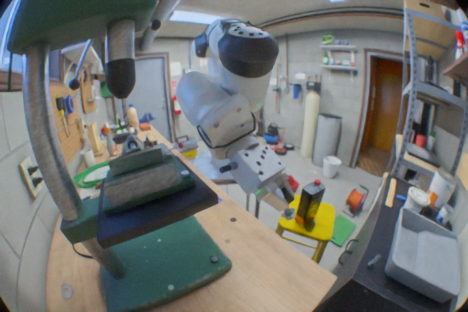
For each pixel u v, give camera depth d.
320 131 2.374
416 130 0.776
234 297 0.231
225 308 0.210
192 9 1.568
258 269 0.287
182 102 0.268
